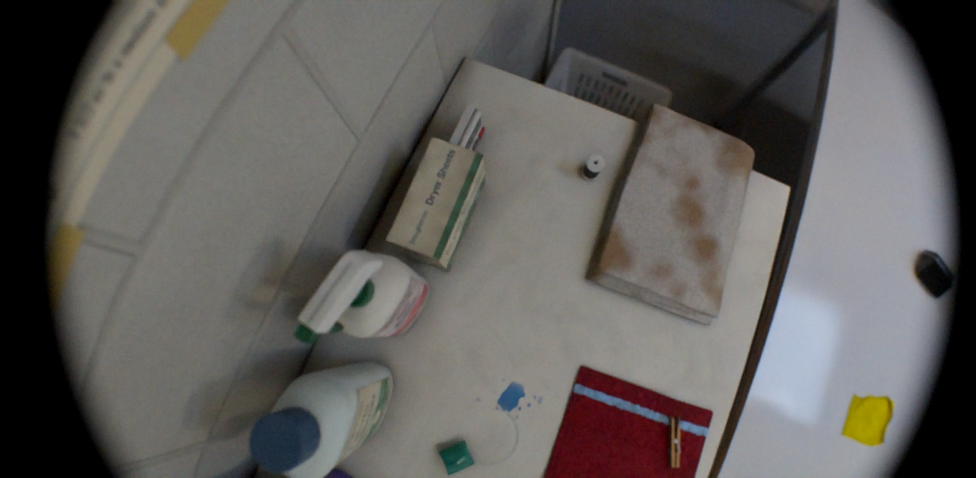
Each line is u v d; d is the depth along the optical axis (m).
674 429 0.556
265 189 0.362
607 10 1.761
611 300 0.604
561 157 0.659
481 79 0.693
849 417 0.644
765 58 1.711
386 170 0.600
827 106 0.795
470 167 0.540
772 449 0.637
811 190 0.749
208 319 0.349
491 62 0.884
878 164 0.765
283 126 0.351
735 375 0.578
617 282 0.594
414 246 0.514
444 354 0.586
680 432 0.555
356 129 0.473
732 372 0.579
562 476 0.543
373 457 0.551
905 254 0.718
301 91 0.354
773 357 0.674
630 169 0.630
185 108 0.247
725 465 0.633
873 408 0.643
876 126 0.787
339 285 0.349
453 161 0.542
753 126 1.371
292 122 0.360
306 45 0.334
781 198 0.644
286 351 0.520
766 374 0.668
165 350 0.307
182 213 0.279
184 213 0.281
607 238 0.604
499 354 0.586
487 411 0.567
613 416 0.562
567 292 0.607
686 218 0.614
